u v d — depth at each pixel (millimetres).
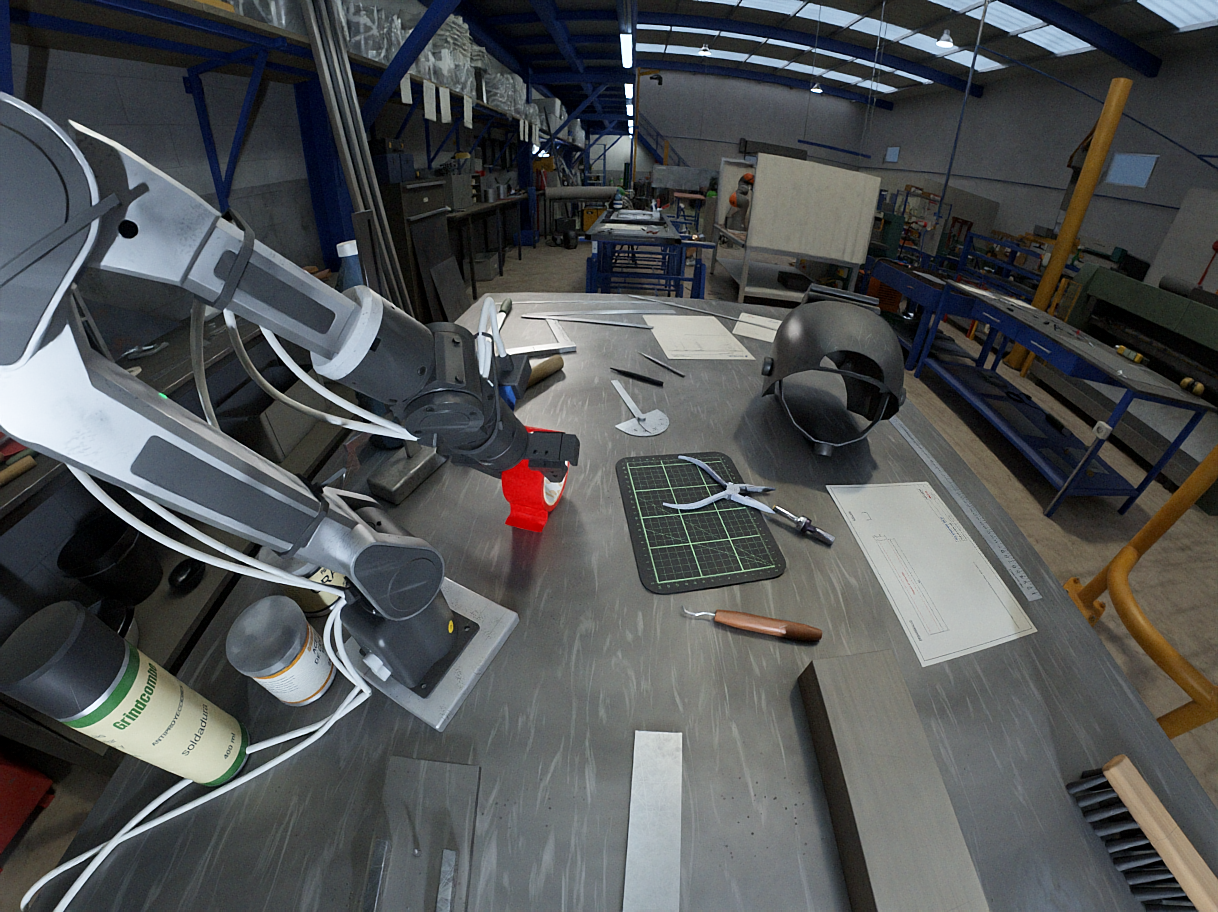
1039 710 299
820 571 468
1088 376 1689
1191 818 180
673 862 234
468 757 293
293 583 275
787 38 8832
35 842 487
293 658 280
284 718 288
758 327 1131
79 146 69
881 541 505
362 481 561
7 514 457
